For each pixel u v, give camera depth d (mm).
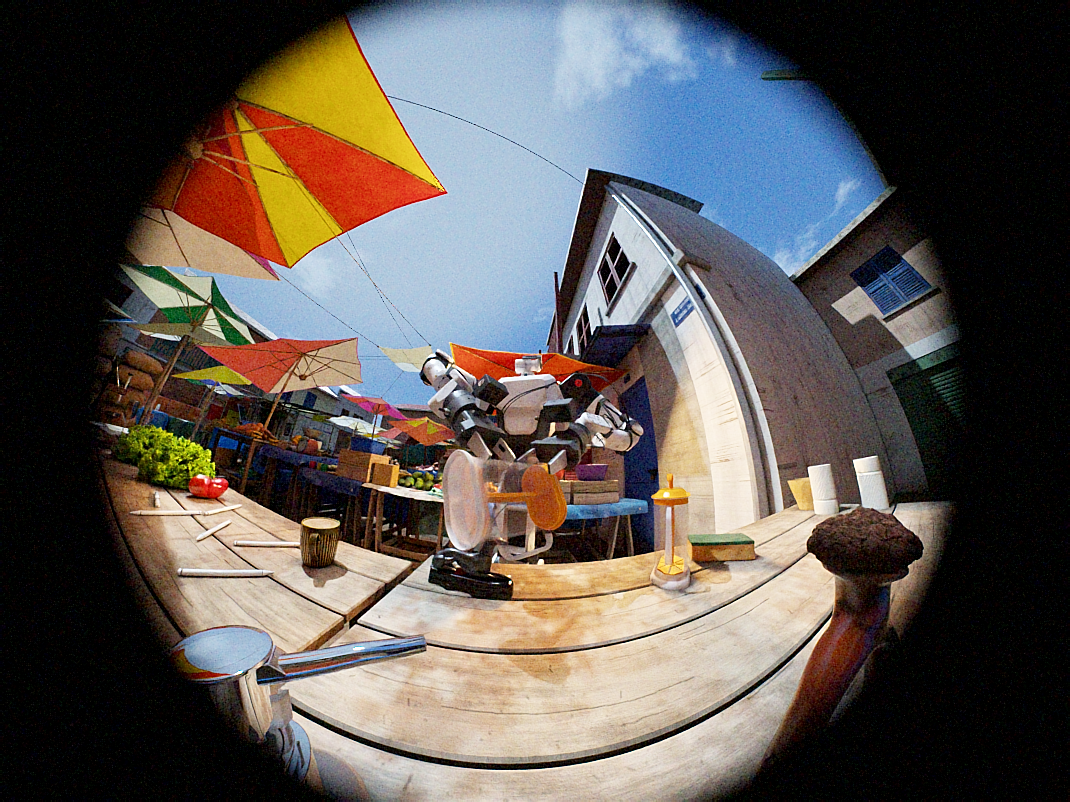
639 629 155
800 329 1240
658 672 90
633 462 2132
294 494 1203
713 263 1303
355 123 307
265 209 489
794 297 1741
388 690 66
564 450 357
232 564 107
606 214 2595
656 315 1687
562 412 418
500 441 402
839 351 1491
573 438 403
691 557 309
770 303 1266
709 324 997
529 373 827
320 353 2191
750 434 725
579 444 407
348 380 3142
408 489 1488
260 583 114
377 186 658
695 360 1224
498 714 66
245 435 1148
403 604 184
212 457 989
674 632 135
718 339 942
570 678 101
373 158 513
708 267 1150
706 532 941
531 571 346
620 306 2460
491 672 107
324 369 2478
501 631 168
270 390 2083
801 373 899
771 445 636
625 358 2372
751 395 773
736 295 1117
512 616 199
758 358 843
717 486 946
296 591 142
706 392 1122
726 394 951
